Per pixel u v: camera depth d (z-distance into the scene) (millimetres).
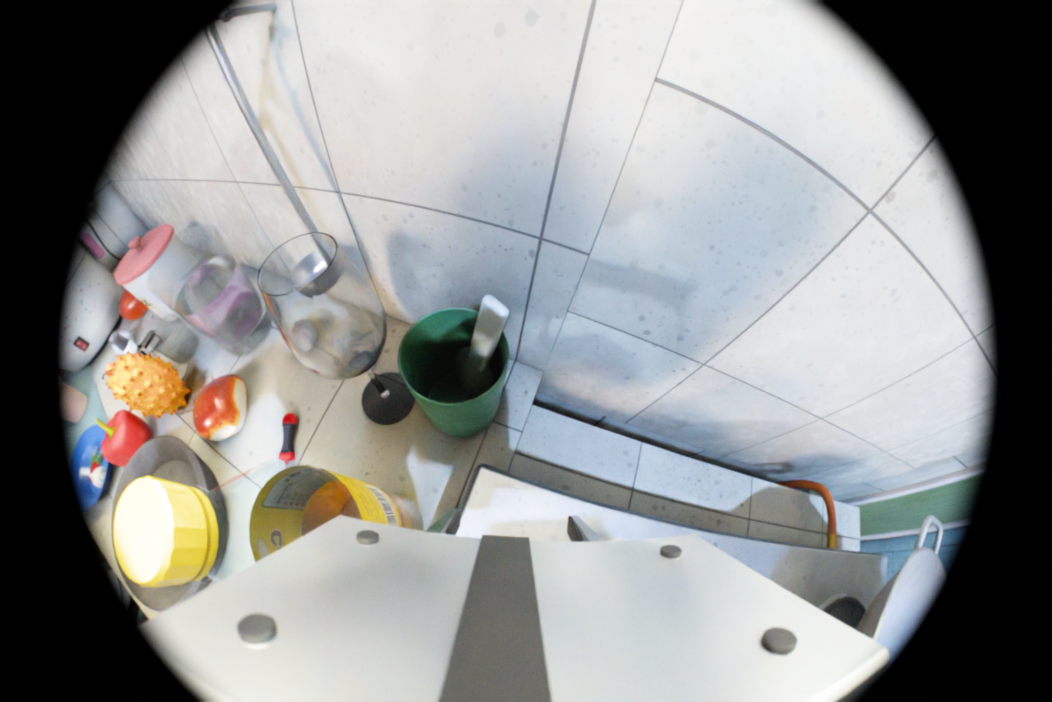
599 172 157
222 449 271
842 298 148
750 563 217
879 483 347
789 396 258
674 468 351
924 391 156
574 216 190
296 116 155
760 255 158
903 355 147
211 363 319
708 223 157
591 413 470
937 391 145
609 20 82
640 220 175
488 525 217
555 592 50
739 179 126
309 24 91
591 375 361
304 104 145
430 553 62
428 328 273
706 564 57
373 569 50
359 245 282
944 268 82
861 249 115
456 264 268
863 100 57
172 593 148
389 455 314
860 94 56
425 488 304
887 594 109
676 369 294
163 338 316
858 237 111
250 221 291
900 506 406
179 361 307
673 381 314
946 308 96
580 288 247
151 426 251
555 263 232
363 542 60
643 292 226
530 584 51
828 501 298
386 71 123
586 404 434
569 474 333
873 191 87
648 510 322
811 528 323
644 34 83
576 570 60
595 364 337
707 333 236
